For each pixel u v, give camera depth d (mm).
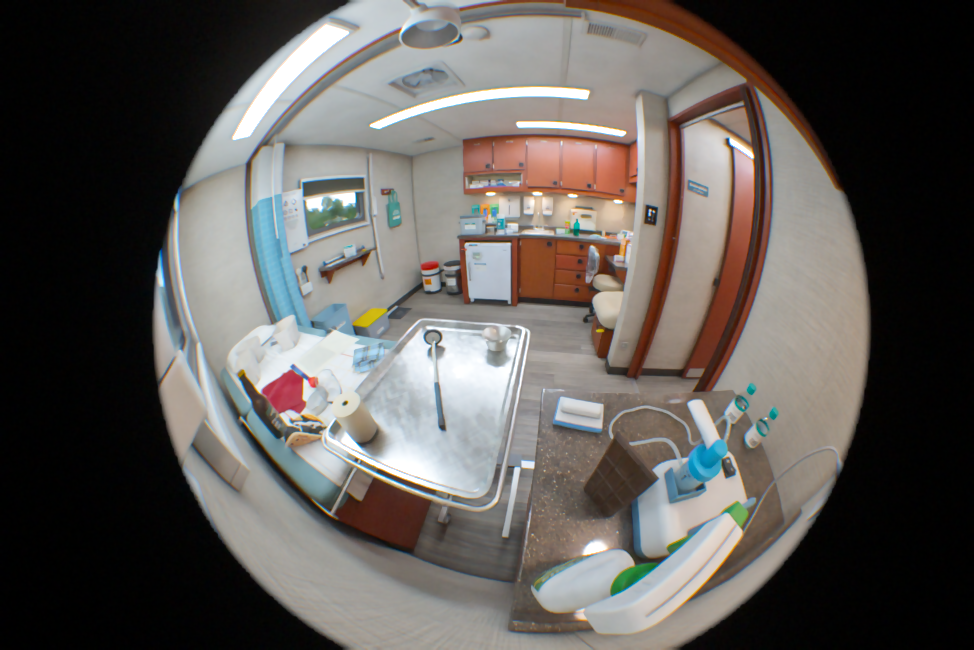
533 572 175
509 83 875
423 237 3193
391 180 2284
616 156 1951
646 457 322
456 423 362
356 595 54
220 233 382
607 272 2552
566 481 306
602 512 243
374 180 1982
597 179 2155
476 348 555
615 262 2152
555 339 2242
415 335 601
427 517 817
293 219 1075
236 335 664
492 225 2953
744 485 186
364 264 2136
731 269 1081
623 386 1640
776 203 241
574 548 203
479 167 2292
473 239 2531
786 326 282
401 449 306
